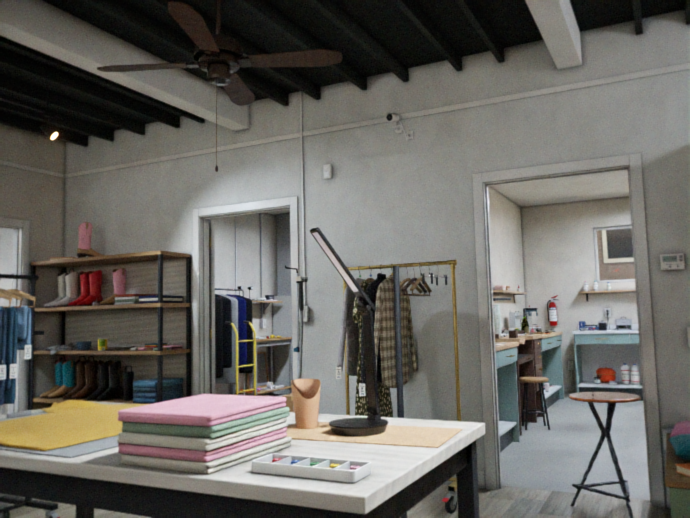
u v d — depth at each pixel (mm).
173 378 5428
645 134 3952
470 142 4463
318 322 4912
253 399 1426
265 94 4914
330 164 4933
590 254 9052
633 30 4028
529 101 4295
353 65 4643
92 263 5880
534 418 6737
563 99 4194
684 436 3118
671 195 3862
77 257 6184
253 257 9157
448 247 4480
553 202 9231
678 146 3864
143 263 5767
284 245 9556
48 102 4977
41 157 6121
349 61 4569
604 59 4095
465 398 4346
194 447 1207
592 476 4492
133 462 1284
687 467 2752
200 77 4799
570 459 5024
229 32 4013
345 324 4084
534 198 8867
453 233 4471
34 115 5315
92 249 5787
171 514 1246
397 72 4536
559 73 4218
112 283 5926
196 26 2582
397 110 4738
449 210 4496
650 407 3820
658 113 3928
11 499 3710
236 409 1282
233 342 7720
